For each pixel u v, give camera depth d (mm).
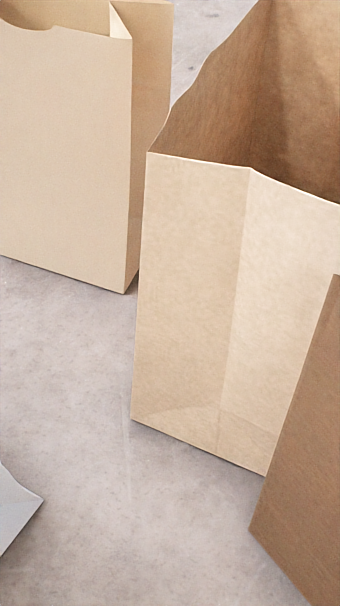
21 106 618
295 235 430
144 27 595
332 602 513
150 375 571
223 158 594
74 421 622
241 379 532
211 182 432
